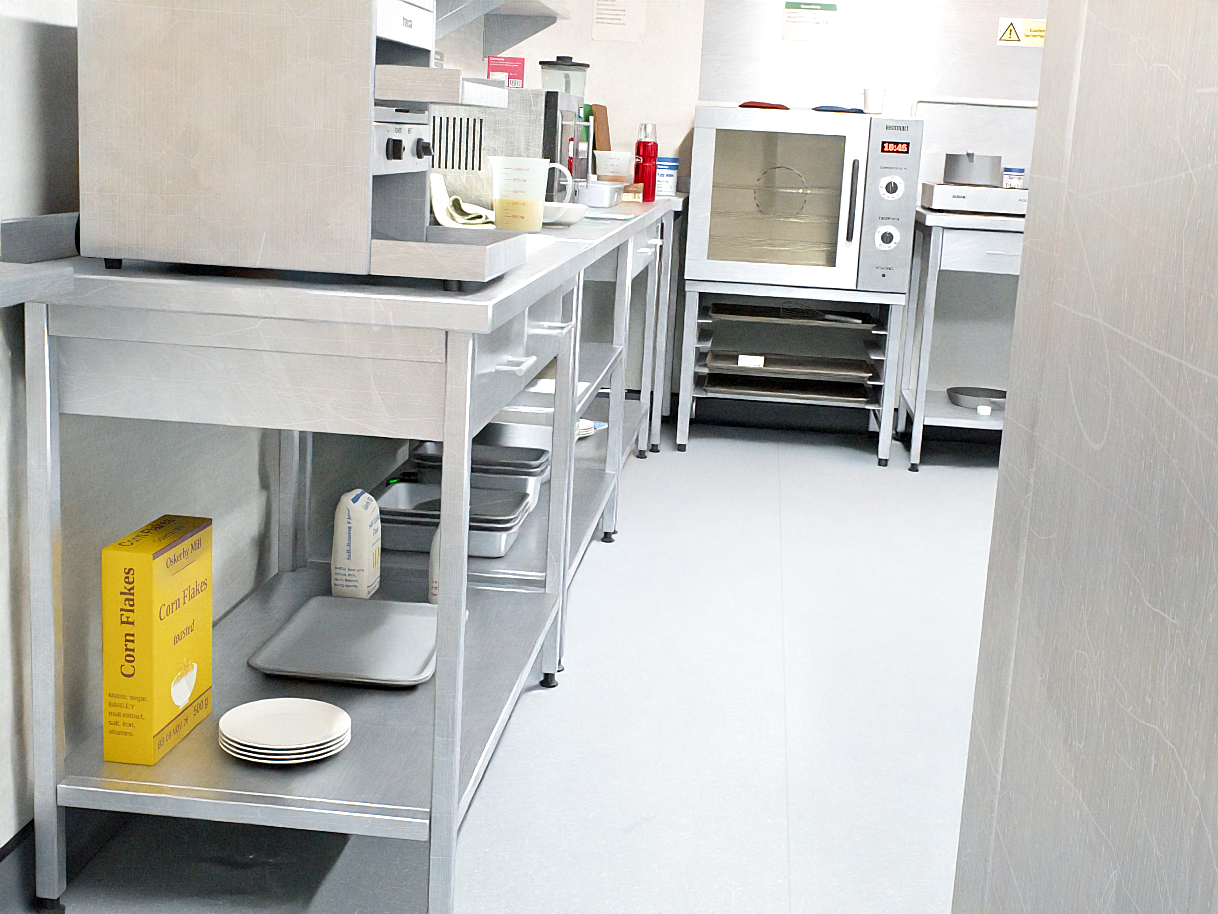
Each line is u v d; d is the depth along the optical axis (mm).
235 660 2655
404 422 2014
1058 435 267
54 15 2103
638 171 4983
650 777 2767
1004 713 319
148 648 2176
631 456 5514
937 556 4387
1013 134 5906
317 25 1940
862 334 6109
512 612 3004
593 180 4988
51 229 2101
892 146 5325
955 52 5869
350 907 2252
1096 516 234
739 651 3476
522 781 2719
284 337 1977
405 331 1960
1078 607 242
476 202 3706
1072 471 254
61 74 2136
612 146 6065
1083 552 241
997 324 6050
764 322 5626
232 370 2023
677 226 6035
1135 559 209
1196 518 182
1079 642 239
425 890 2314
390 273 2008
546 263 2503
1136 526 210
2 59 1970
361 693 2536
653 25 5961
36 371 2018
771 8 5904
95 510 2355
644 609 3745
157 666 2195
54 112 2124
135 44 1968
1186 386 191
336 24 1938
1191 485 185
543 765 2793
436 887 2104
